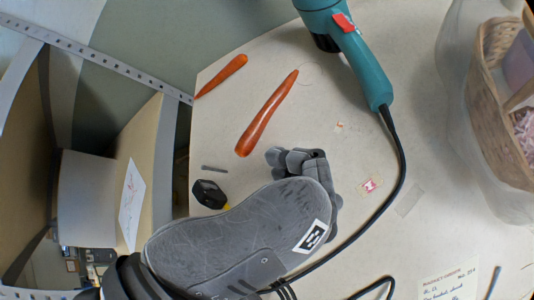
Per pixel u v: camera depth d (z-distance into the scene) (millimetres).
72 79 324
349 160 212
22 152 222
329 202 77
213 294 56
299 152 127
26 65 110
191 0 244
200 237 57
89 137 727
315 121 248
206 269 54
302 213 66
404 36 184
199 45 366
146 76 409
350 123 220
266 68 321
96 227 486
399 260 148
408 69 180
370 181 192
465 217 109
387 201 171
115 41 279
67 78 310
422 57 167
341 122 227
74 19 166
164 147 439
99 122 608
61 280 1726
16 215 162
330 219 81
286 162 130
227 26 324
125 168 542
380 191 183
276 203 65
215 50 390
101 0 166
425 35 162
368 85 164
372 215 182
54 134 564
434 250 125
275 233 62
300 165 122
